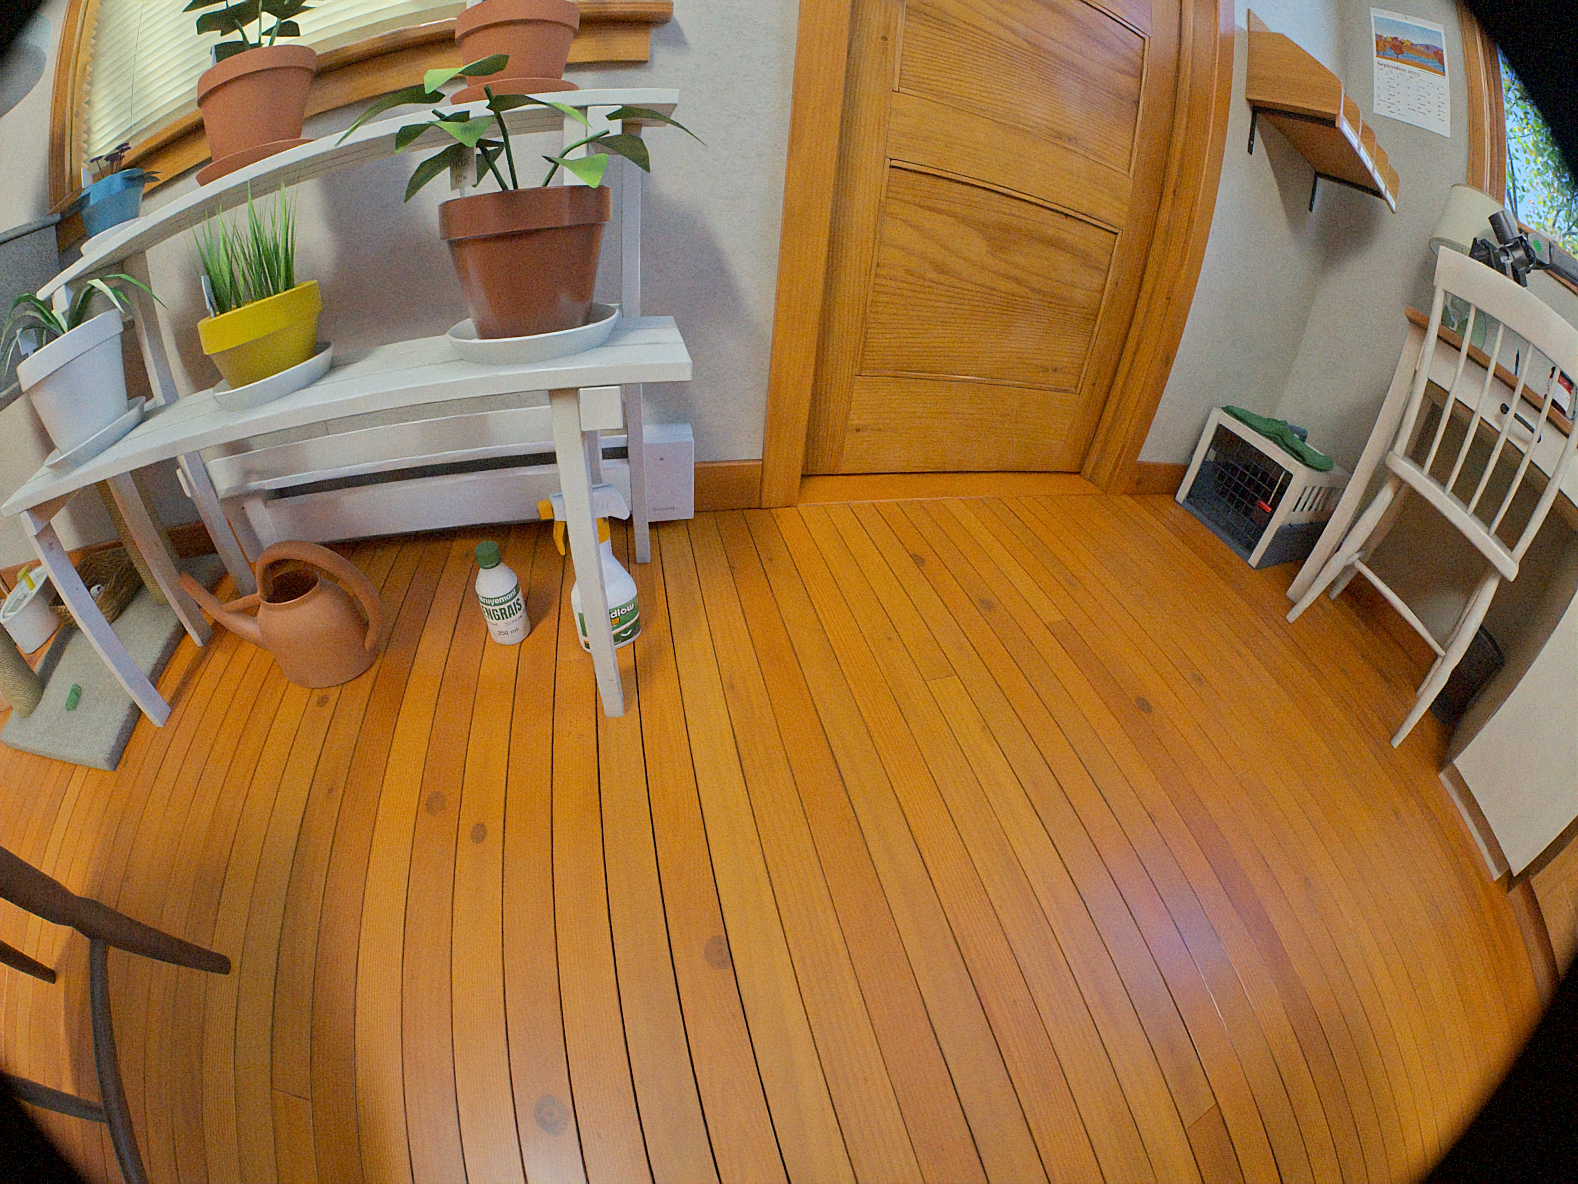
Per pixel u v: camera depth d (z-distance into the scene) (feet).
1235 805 1.570
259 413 0.921
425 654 2.048
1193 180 2.174
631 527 2.896
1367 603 2.784
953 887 1.444
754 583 2.586
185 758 1.354
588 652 2.158
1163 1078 0.795
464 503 2.477
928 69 1.934
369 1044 0.841
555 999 1.101
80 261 0.620
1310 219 2.309
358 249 1.733
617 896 1.381
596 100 1.088
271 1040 0.715
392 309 1.965
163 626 1.758
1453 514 1.222
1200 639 2.420
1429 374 1.328
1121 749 1.857
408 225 1.751
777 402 2.711
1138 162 2.304
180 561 1.981
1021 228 2.607
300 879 1.176
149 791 1.166
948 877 1.472
